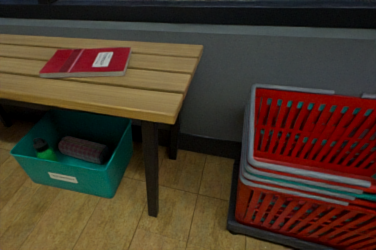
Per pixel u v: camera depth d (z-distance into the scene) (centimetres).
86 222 75.8
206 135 86.7
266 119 65.6
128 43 65.7
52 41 71.3
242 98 71.5
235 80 68.2
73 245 70.7
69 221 76.5
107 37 71.6
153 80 49.8
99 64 54.4
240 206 58.5
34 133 86.3
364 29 55.6
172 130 80.9
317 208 46.6
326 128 61.2
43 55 64.0
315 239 57.8
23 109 111.4
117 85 50.4
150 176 59.1
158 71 54.0
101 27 71.0
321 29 57.5
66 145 93.2
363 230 47.8
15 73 58.1
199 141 89.2
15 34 82.1
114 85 50.7
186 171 87.8
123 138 79.4
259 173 43.0
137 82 49.7
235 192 72.5
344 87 60.1
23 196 85.1
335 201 41.9
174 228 72.2
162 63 55.2
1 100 112.9
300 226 54.8
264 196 50.5
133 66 55.4
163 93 45.8
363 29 55.6
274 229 60.5
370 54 53.5
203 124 83.5
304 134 64.1
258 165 41.7
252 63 63.3
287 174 41.2
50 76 54.0
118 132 91.3
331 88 61.3
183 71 52.0
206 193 80.3
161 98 44.6
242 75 66.5
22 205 82.3
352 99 55.2
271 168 41.2
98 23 74.0
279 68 61.9
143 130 48.0
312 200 43.8
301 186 42.2
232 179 76.2
